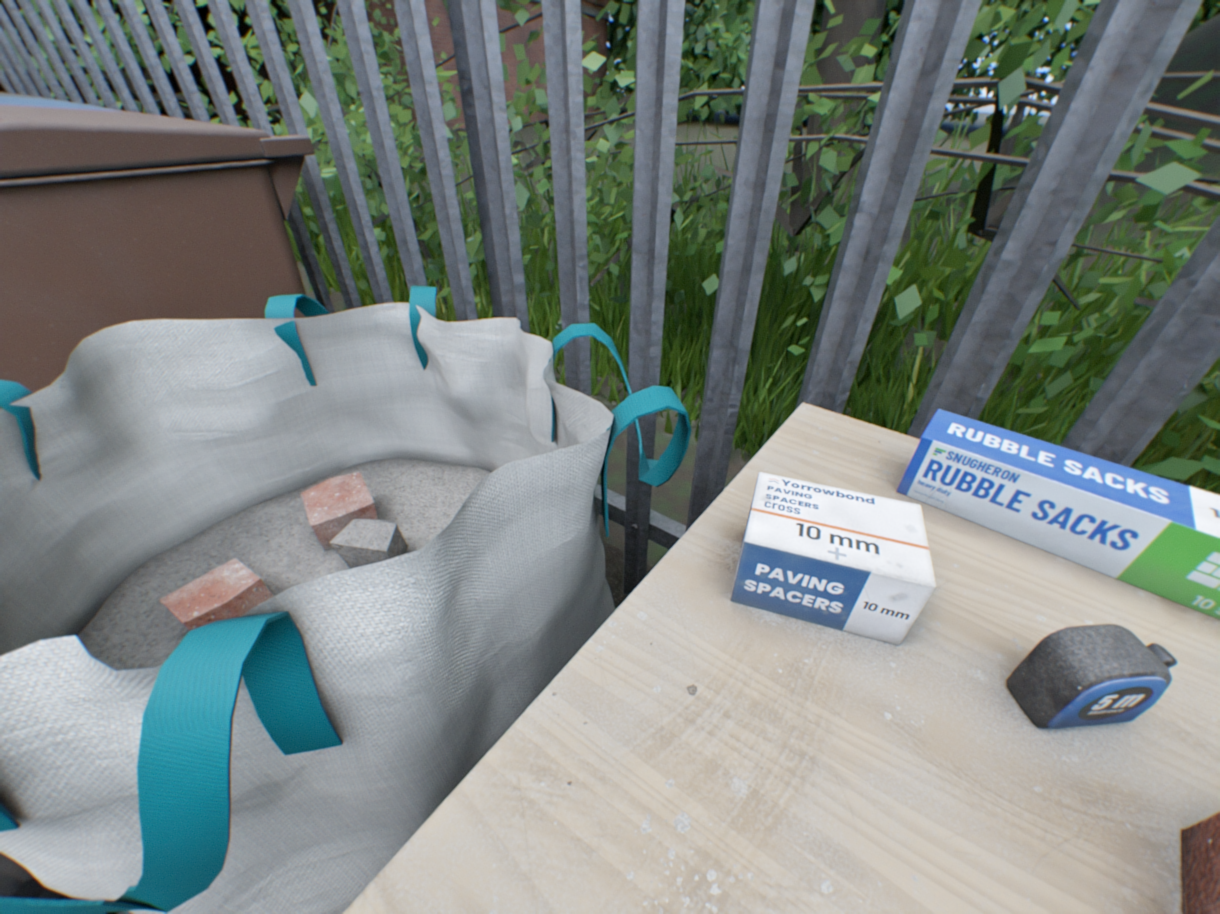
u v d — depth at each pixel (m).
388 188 1.018
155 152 0.821
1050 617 0.407
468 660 0.527
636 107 0.656
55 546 0.734
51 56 1.608
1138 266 2.001
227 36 1.069
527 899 0.258
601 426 0.581
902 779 0.308
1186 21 0.394
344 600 0.384
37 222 0.758
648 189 0.712
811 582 0.369
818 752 0.319
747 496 0.515
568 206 0.804
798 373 2.314
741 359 0.760
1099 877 0.272
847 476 0.547
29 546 0.691
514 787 0.298
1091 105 0.442
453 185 0.922
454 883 0.262
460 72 0.844
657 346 0.840
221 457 0.928
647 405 0.529
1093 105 0.442
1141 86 0.417
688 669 0.361
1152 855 0.281
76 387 0.703
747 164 0.619
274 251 1.027
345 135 1.019
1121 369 0.519
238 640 0.312
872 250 0.591
